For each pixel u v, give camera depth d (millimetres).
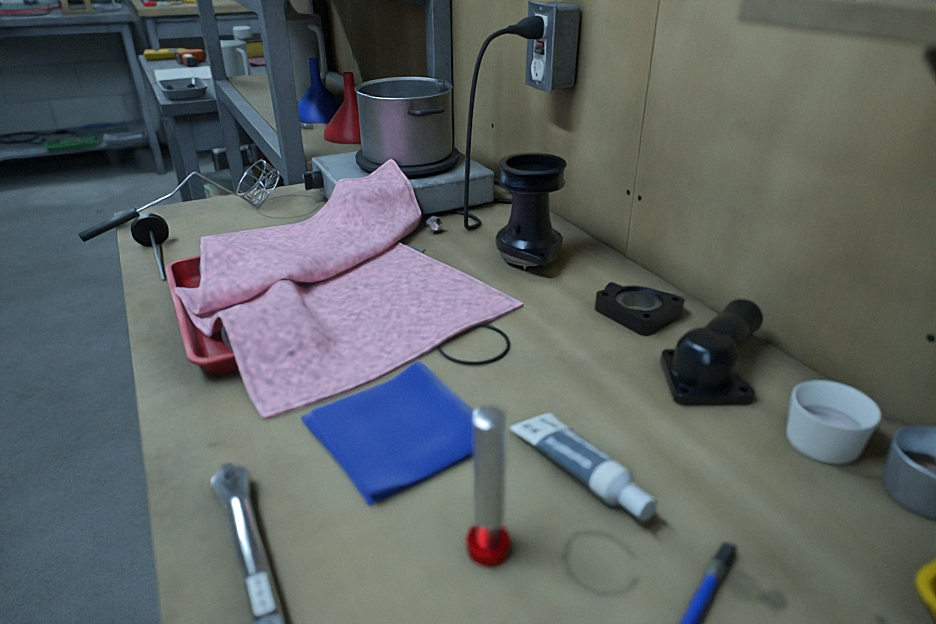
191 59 2442
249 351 699
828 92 635
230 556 514
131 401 2136
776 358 735
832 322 687
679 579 492
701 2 744
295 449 615
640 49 845
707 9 739
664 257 892
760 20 402
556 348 755
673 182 845
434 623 463
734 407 662
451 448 601
